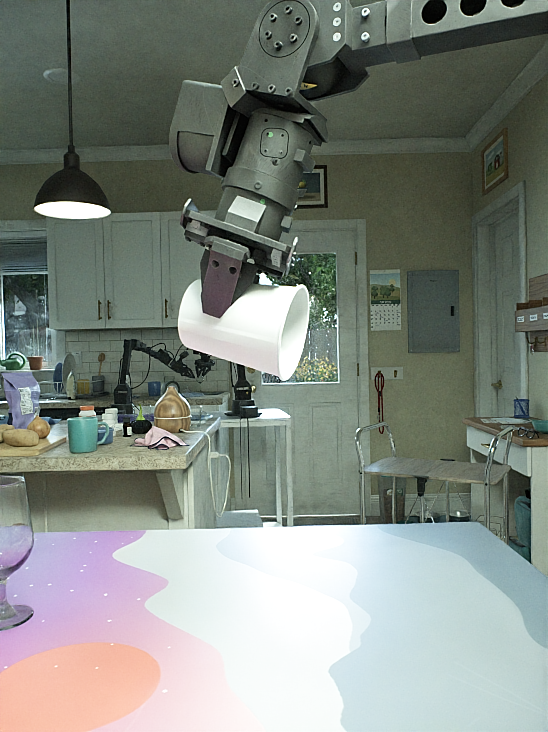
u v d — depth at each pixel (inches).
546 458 99.16
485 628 24.34
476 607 26.36
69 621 25.86
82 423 66.72
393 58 18.28
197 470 80.36
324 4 17.53
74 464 64.86
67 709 19.33
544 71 119.41
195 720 18.64
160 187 168.13
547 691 19.71
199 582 30.06
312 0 17.69
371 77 127.19
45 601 28.03
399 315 167.87
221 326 18.67
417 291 166.46
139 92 131.93
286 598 27.86
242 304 18.54
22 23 102.94
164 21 103.73
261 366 18.88
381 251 167.80
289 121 18.59
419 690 20.01
